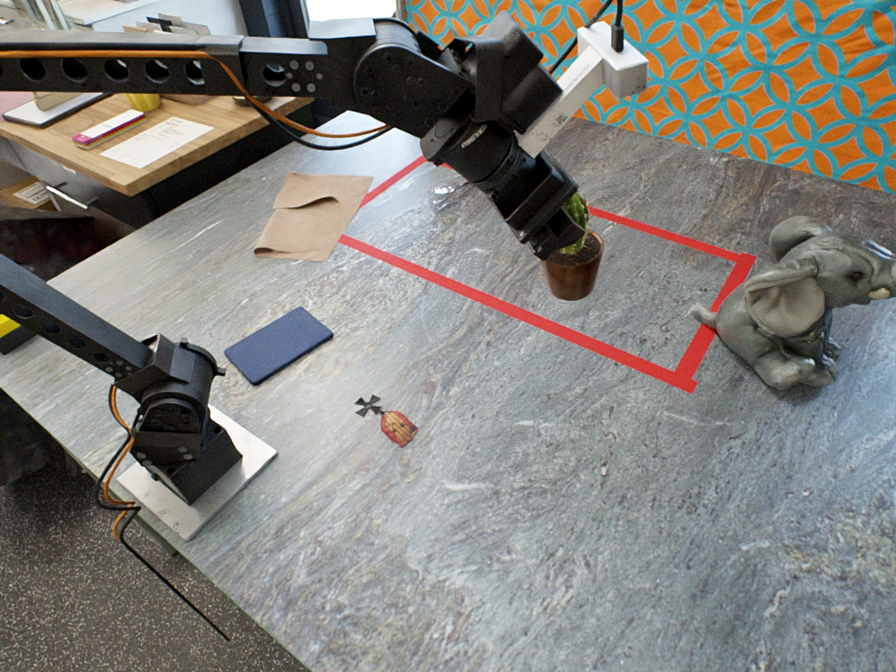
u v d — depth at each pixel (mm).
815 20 1033
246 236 1135
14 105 1487
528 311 938
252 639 1411
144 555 1580
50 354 924
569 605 609
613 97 1349
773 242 799
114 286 1043
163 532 692
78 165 1232
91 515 1676
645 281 977
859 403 775
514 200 510
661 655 570
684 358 848
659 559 639
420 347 893
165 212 1263
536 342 888
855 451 722
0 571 1564
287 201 1204
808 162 1187
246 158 1386
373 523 687
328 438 779
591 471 723
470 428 779
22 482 1768
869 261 670
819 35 1043
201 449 674
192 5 2574
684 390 806
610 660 569
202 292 1017
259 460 749
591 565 638
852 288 685
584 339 887
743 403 785
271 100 1415
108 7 2335
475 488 714
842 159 1147
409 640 592
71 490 1739
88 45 362
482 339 898
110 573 1547
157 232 1162
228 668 1366
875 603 592
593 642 582
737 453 730
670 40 1199
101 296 1024
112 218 1827
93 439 797
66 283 1057
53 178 1489
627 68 421
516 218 504
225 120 1345
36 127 1380
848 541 641
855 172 1147
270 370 861
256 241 1121
